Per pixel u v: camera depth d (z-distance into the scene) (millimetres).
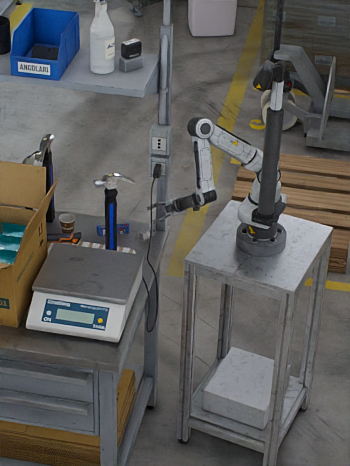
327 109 5887
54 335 3197
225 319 4071
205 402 3921
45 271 3278
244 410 3853
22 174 3279
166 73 3297
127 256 3354
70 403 3271
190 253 3524
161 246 3591
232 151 3318
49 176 3582
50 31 3316
